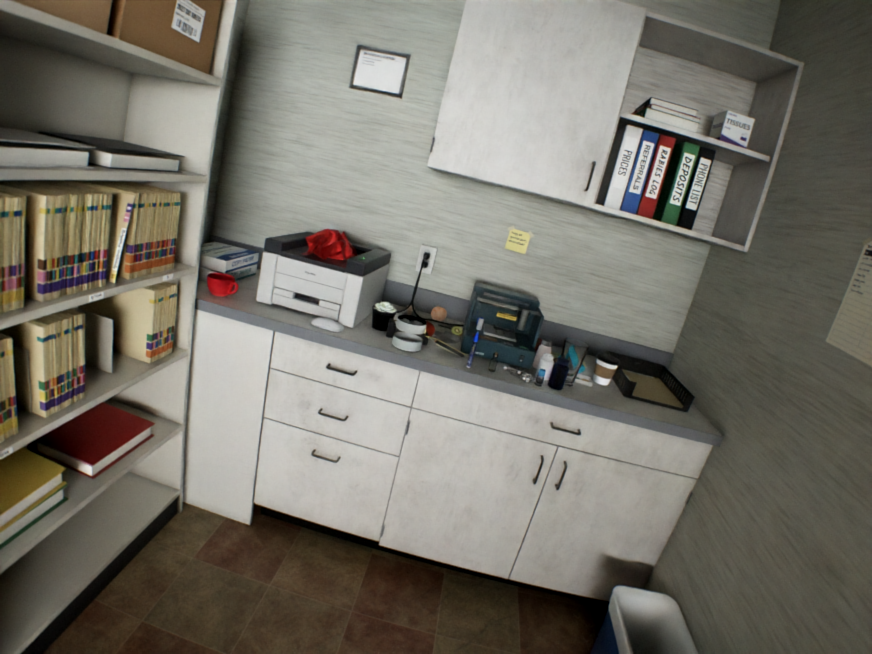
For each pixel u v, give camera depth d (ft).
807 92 4.635
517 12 4.952
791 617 3.189
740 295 5.297
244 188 6.866
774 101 5.204
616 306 6.680
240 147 6.726
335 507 5.785
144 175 3.813
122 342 4.705
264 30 6.290
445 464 5.466
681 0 5.621
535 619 5.610
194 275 5.021
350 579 5.602
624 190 5.416
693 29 4.830
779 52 5.344
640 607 4.851
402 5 6.033
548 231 6.542
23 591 3.739
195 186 4.783
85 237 3.447
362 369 5.297
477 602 5.700
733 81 5.744
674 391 5.859
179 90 4.559
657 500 5.291
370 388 5.341
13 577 3.827
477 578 6.102
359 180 6.660
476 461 5.414
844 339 3.499
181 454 5.611
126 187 4.152
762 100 5.500
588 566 5.602
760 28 5.572
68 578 4.058
